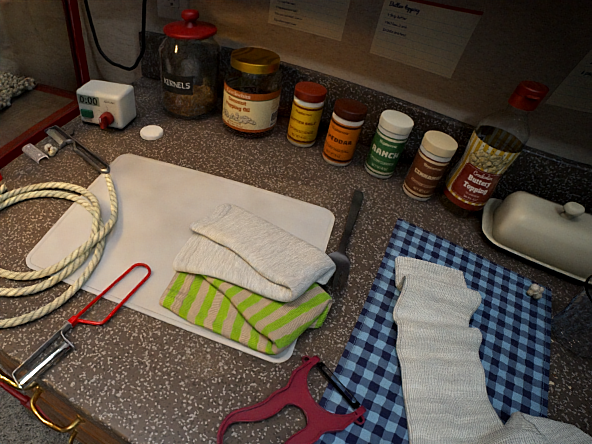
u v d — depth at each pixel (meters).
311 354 0.416
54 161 0.620
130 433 0.368
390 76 0.555
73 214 0.541
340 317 0.443
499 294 0.459
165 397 0.390
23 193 0.574
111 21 0.756
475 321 0.435
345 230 0.516
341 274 0.480
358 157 0.628
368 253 0.501
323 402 0.383
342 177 0.594
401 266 0.477
